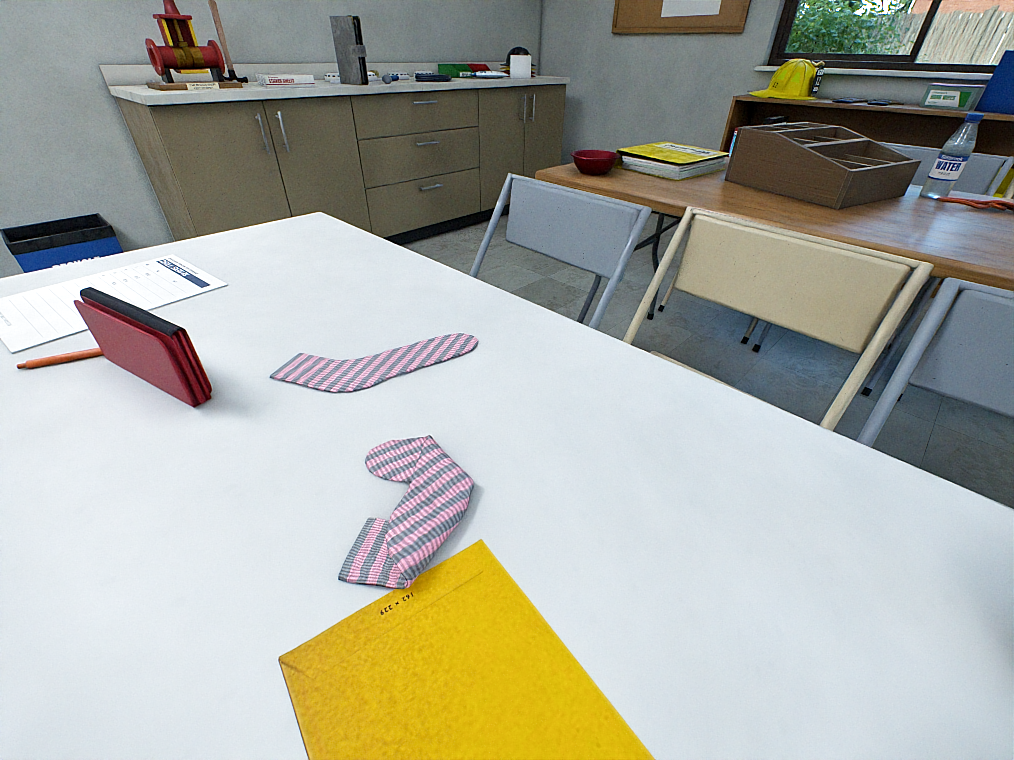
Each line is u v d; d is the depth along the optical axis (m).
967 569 0.371
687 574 0.363
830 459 0.469
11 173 2.051
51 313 0.687
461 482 0.418
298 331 0.661
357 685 0.296
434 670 0.304
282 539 0.383
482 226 3.415
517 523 0.400
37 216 2.164
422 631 0.324
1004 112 2.129
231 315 0.697
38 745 0.269
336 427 0.497
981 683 0.304
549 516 0.406
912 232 1.073
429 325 0.681
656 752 0.271
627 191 1.357
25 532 0.385
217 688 0.294
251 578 0.355
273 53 2.555
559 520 0.403
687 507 0.417
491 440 0.484
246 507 0.409
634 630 0.328
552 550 0.379
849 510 0.417
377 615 0.333
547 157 3.626
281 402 0.530
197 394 0.513
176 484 0.429
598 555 0.376
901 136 2.568
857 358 2.014
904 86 2.486
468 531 0.393
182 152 1.994
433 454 0.443
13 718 0.280
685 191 1.353
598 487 0.434
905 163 1.261
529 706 0.288
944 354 0.742
